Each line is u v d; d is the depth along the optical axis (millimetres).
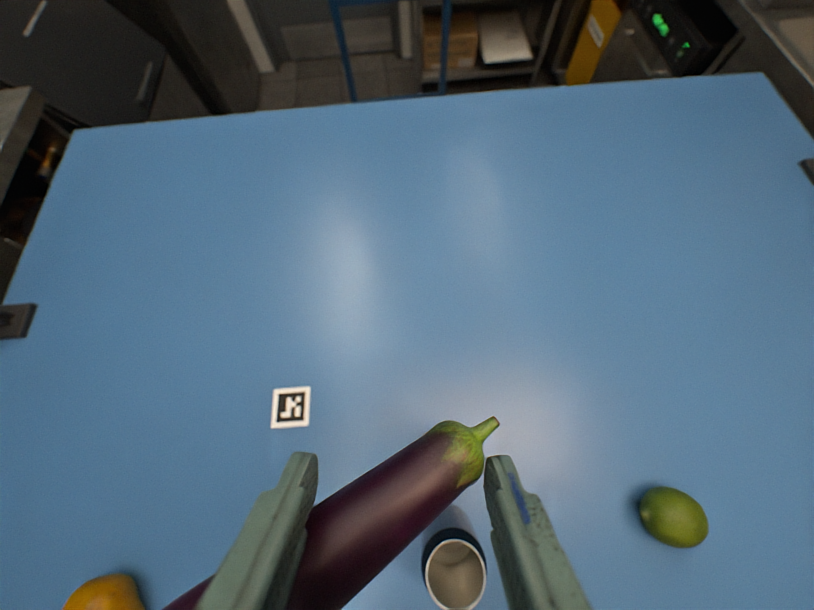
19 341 495
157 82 1175
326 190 592
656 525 355
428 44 1726
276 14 1863
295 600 117
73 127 927
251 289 520
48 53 887
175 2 1216
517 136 632
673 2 1063
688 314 490
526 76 2028
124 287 526
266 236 557
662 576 372
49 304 518
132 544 394
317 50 2071
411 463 142
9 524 404
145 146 643
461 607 278
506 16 1857
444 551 381
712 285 507
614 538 387
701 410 439
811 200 564
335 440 435
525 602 100
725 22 1019
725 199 568
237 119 666
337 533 128
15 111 725
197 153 633
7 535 399
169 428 444
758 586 366
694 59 1006
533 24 2013
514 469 138
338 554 124
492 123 646
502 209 568
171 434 441
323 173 607
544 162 606
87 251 554
